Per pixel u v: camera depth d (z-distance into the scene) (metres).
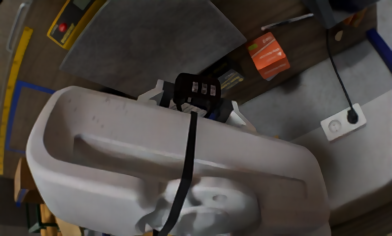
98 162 0.095
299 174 0.145
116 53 0.386
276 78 0.692
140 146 0.109
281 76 0.686
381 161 0.489
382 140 0.495
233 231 0.134
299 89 0.683
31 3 0.229
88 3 0.272
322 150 0.611
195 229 0.118
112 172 0.081
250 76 0.653
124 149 0.107
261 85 0.714
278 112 0.719
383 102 0.502
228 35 0.421
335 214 0.549
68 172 0.073
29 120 0.521
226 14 0.414
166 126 0.126
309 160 0.162
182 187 0.089
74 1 0.262
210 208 0.103
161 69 0.471
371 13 0.429
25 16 0.245
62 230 0.938
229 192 0.095
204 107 0.693
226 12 0.409
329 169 0.588
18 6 0.721
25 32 0.275
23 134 0.568
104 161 0.097
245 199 0.100
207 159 0.121
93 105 0.114
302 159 0.158
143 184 0.085
